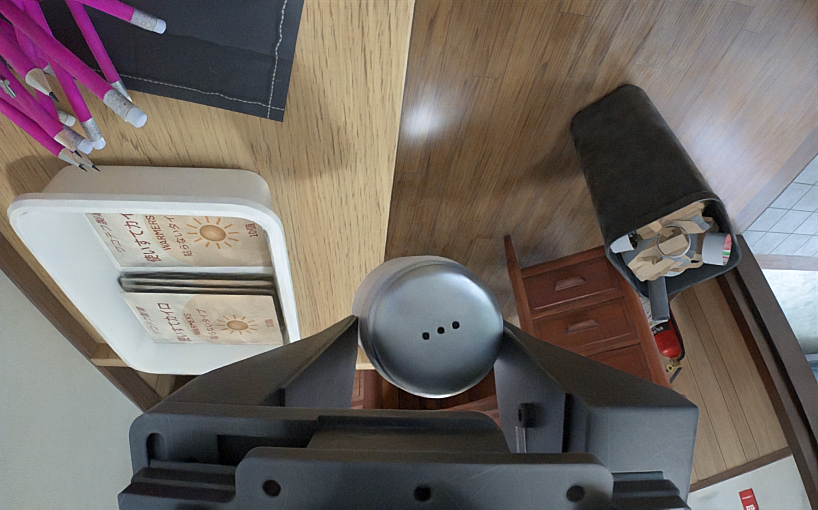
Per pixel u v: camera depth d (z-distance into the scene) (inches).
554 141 57.91
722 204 39.40
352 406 67.65
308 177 13.02
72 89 8.23
